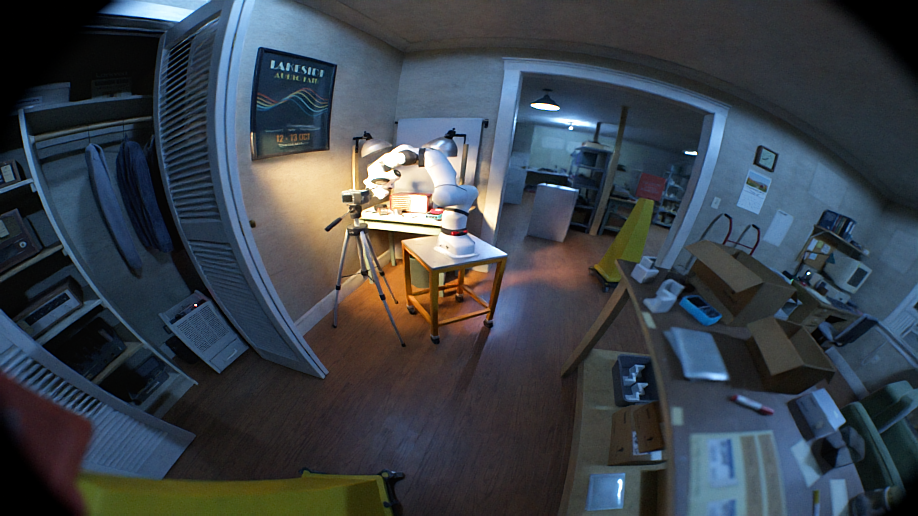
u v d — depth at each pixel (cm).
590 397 94.2
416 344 146.6
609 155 278.5
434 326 137.2
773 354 32.9
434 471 74.1
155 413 48.8
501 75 119.7
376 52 90.2
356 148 132.0
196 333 81.2
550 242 313.0
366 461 73.7
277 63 47.6
